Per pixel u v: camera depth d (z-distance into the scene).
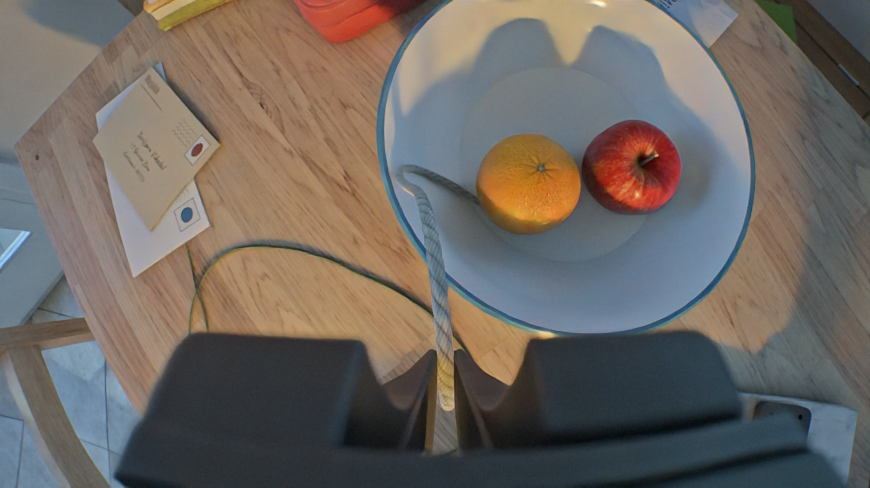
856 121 0.344
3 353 0.425
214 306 0.360
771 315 0.332
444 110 0.338
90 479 0.431
